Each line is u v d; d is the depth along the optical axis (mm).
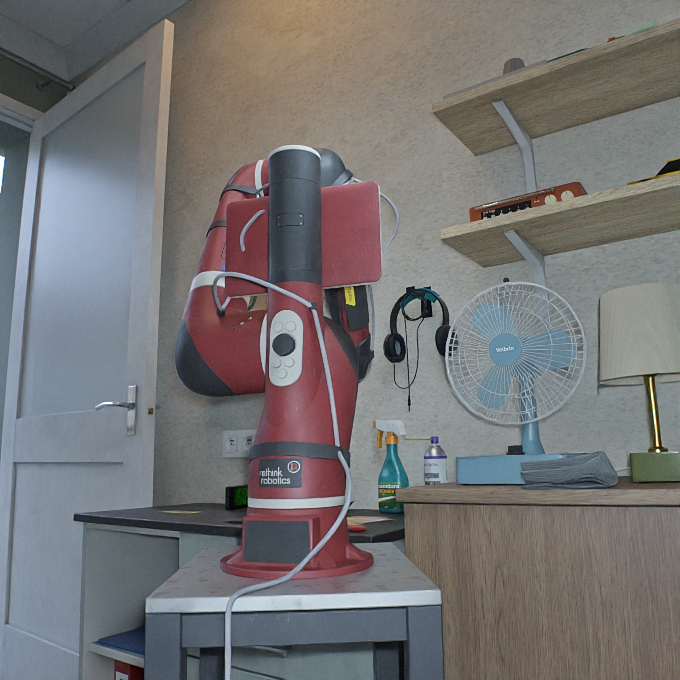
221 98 2139
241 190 1147
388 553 895
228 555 841
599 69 1170
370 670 995
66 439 2053
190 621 623
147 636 616
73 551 1955
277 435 797
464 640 915
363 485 1567
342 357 876
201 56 2248
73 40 2672
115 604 1563
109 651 1427
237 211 966
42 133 2570
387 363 1581
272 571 720
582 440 1276
